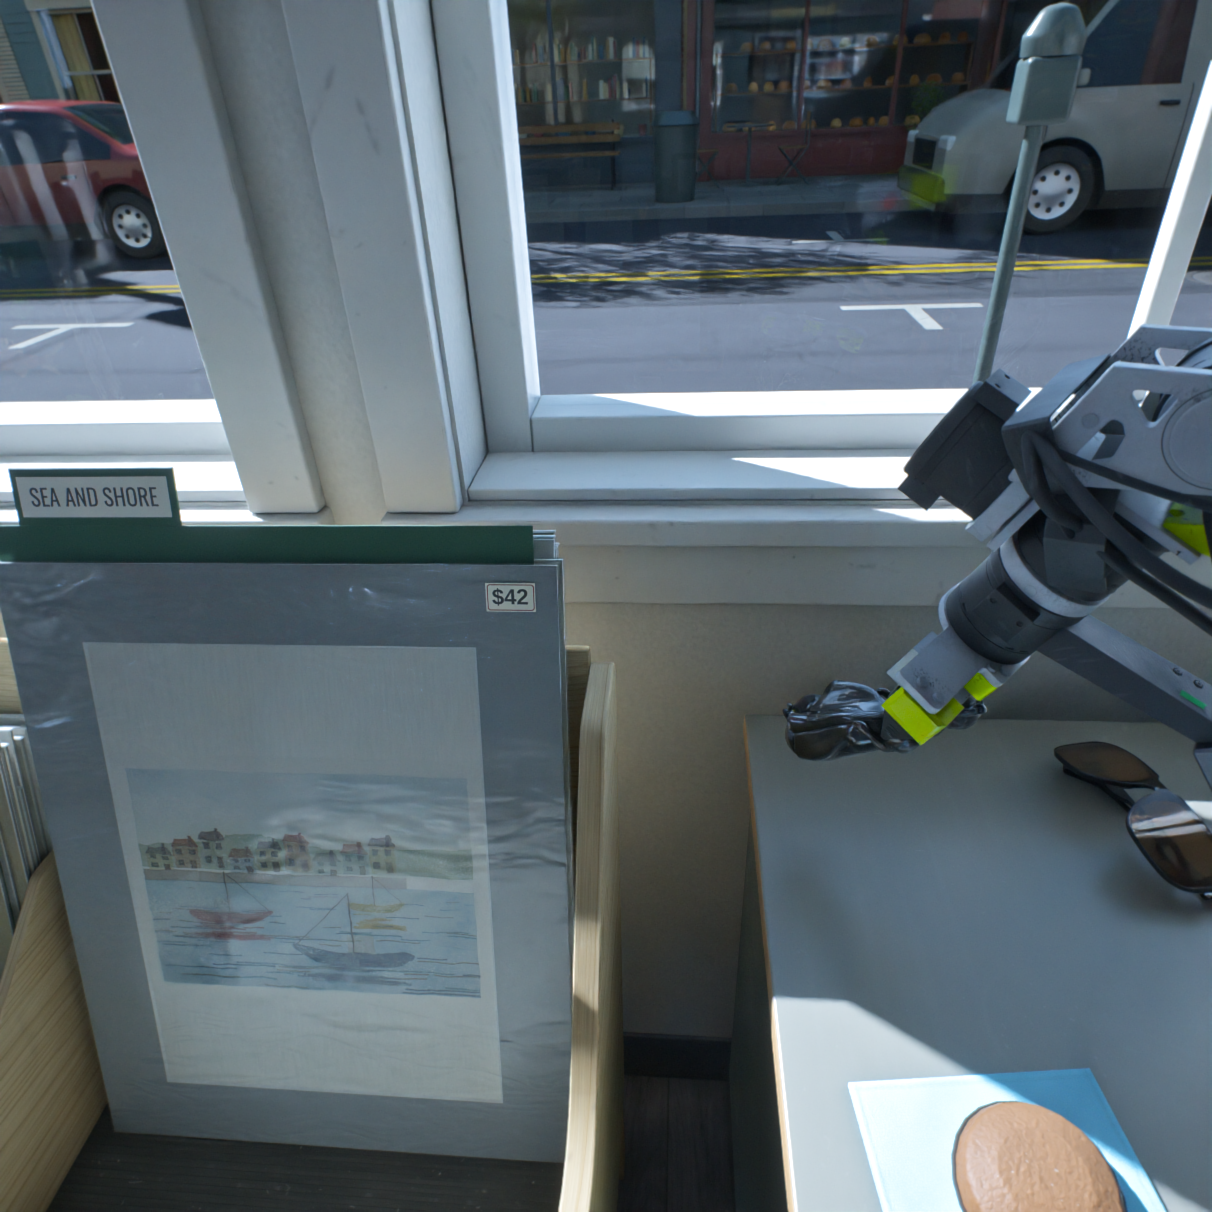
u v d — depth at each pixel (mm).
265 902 624
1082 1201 385
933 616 737
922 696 412
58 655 581
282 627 560
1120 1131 434
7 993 611
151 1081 679
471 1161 668
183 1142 690
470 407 718
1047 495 342
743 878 954
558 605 545
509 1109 654
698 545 683
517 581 537
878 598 715
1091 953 527
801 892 576
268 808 601
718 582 719
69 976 672
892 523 658
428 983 630
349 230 579
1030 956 527
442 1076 653
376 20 510
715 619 758
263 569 550
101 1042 673
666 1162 1107
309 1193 653
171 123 551
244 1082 673
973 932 544
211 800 604
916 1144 432
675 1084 1194
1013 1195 389
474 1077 650
